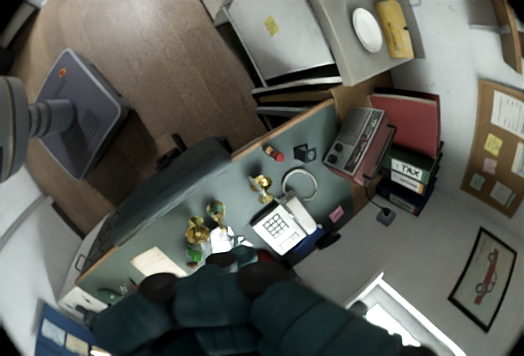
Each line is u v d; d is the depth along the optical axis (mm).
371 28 315
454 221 527
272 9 413
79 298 371
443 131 536
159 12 618
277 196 610
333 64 763
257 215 606
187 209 488
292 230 643
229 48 934
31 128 194
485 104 240
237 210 563
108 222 750
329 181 698
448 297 313
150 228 455
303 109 705
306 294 62
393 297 540
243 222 593
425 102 398
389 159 701
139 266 477
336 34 297
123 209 378
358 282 634
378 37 328
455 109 412
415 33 357
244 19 567
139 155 962
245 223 598
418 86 541
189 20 736
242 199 555
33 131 213
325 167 657
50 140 422
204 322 61
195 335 67
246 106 1153
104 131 602
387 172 759
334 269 745
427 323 316
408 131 559
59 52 338
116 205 986
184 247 531
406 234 671
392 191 806
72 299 348
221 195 519
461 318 201
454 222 524
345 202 814
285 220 620
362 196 873
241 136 1226
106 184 904
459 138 458
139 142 933
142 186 456
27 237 290
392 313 492
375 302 583
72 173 562
